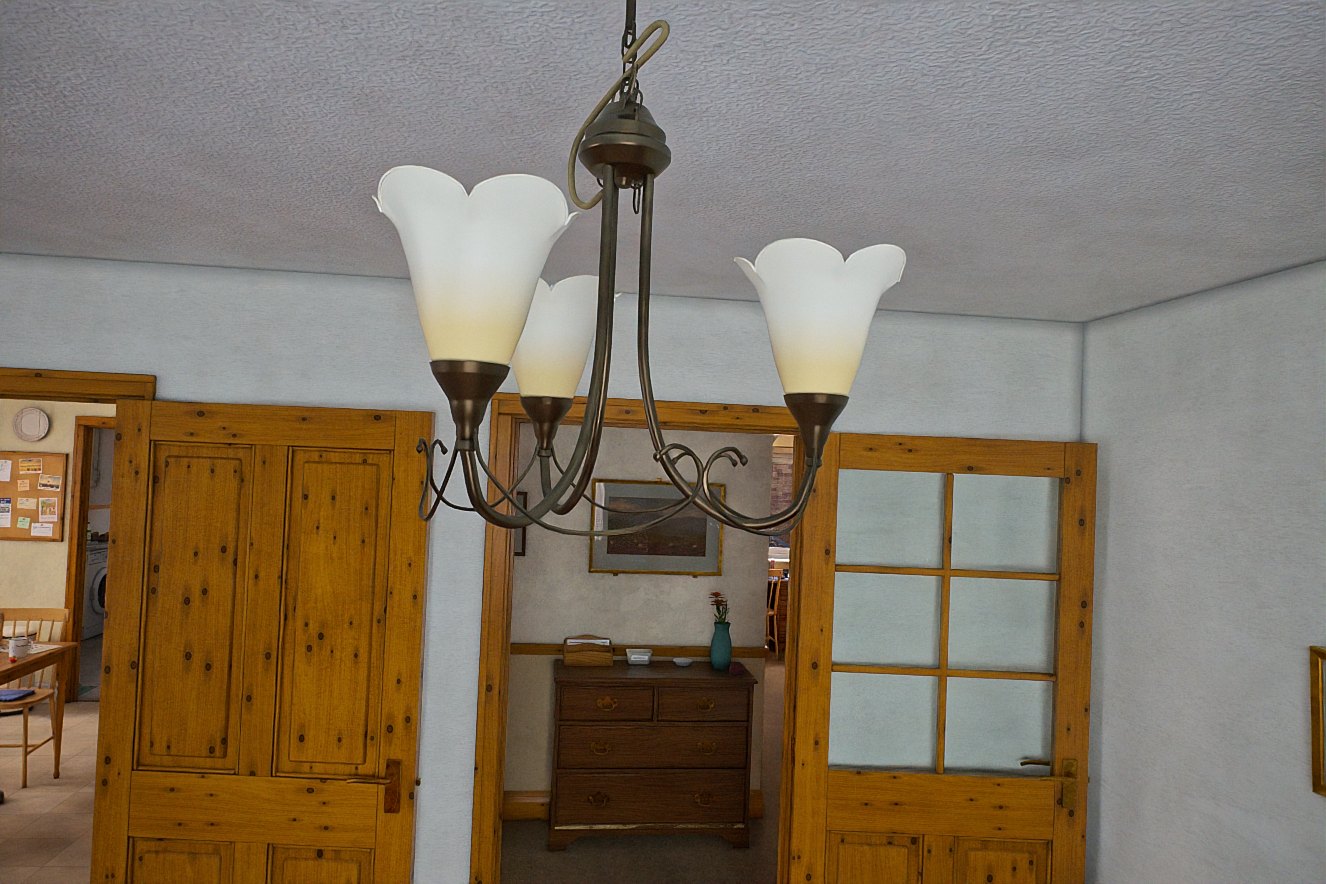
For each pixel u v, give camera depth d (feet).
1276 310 7.056
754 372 9.183
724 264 7.581
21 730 19.141
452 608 8.754
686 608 15.985
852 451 9.022
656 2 3.355
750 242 6.817
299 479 8.218
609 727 14.467
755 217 6.141
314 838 8.088
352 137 4.911
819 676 8.965
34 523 21.287
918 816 8.918
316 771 8.145
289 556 8.200
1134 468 8.696
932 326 9.434
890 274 2.467
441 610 8.740
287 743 8.155
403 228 2.014
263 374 8.577
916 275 7.696
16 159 5.525
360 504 8.178
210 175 5.694
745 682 14.694
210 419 8.201
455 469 8.785
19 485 21.260
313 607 8.159
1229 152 4.604
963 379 9.466
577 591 15.748
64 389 8.301
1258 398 7.199
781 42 3.627
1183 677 7.903
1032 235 6.303
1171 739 8.018
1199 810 7.639
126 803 8.116
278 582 8.154
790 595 9.324
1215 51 3.550
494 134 4.780
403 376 8.741
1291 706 6.748
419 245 1.982
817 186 5.425
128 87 4.347
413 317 8.765
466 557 8.781
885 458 9.016
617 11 3.433
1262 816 6.971
